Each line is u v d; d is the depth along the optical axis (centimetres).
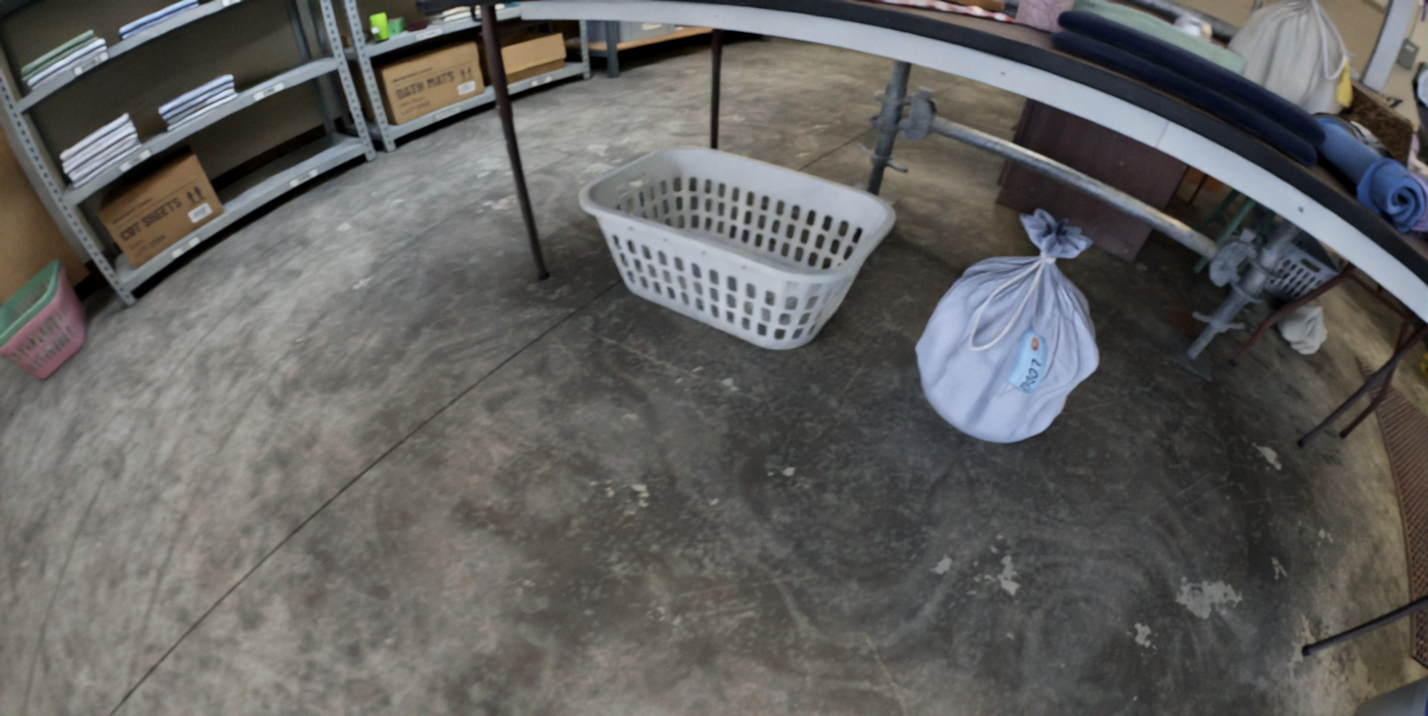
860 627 69.7
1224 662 57.3
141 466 79.2
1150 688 57.2
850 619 70.6
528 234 112.0
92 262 120.8
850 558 77.6
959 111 238.1
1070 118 124.9
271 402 94.8
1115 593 70.2
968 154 192.2
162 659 52.5
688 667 65.6
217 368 101.3
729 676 64.8
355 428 91.4
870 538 79.9
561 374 102.5
